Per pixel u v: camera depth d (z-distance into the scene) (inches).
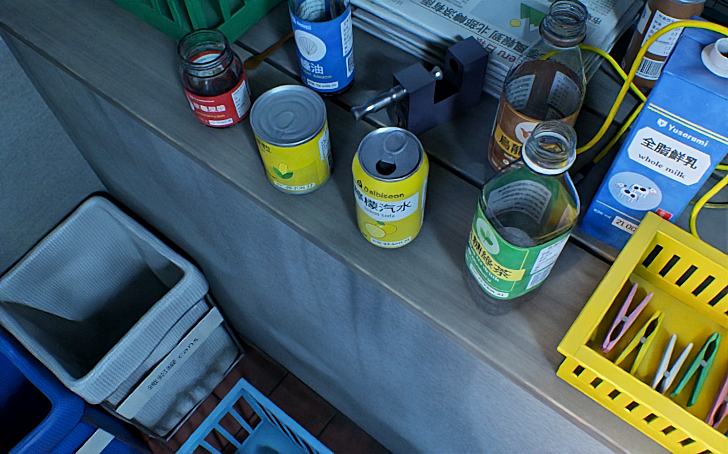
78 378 45.43
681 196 19.81
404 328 28.20
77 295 54.92
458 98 26.18
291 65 28.99
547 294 23.12
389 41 28.95
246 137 27.10
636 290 22.90
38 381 42.01
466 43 25.11
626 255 20.30
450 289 23.35
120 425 54.04
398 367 33.91
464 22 26.92
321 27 24.13
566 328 22.48
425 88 24.32
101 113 34.54
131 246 55.37
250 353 62.33
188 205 37.42
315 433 58.42
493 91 26.91
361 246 24.36
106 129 36.50
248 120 27.54
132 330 43.50
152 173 37.24
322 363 47.44
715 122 16.89
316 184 25.39
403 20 27.47
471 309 22.95
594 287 23.19
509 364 21.93
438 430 38.80
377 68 28.71
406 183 20.32
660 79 16.97
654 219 20.88
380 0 27.75
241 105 26.60
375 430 54.42
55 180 46.64
